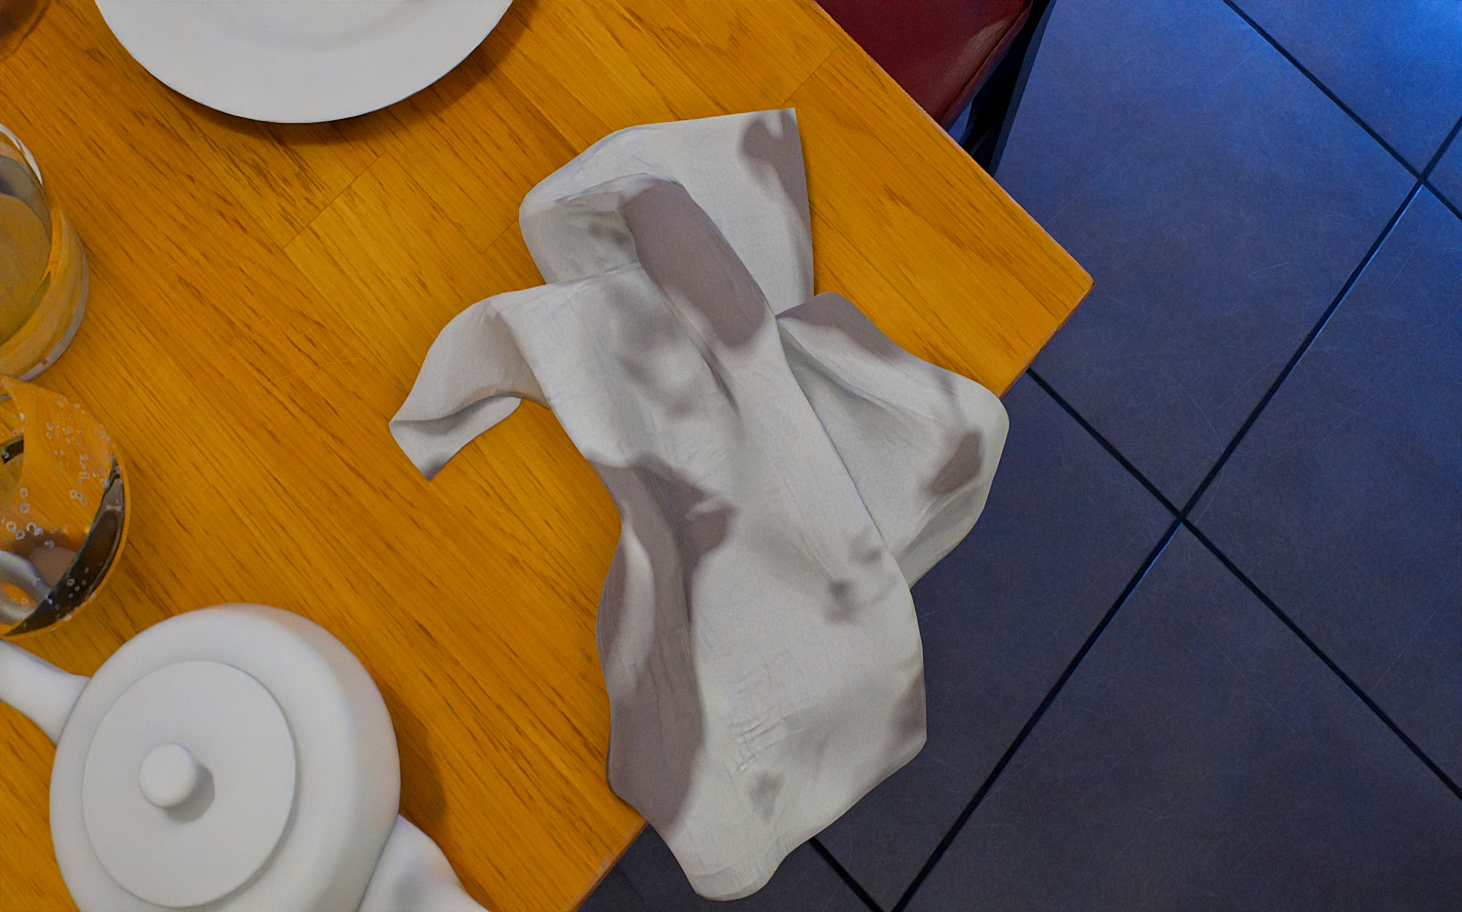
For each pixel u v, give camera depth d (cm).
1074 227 144.9
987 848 127.8
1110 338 141.9
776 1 63.6
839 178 61.4
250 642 45.7
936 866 127.1
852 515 53.8
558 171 58.4
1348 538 138.0
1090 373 140.7
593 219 57.3
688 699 52.0
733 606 55.6
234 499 55.9
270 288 58.4
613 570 53.2
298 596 55.1
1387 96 151.6
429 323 58.4
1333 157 149.1
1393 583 137.0
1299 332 143.5
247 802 43.0
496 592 55.6
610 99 61.7
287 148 60.1
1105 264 144.0
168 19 59.2
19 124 59.6
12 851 51.9
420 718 54.2
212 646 45.4
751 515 54.2
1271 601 135.8
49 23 60.9
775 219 59.6
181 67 58.5
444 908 44.0
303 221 59.2
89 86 60.2
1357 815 130.8
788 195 59.5
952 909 126.2
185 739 43.1
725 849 53.0
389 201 59.7
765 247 59.7
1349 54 152.7
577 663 55.1
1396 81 152.2
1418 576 137.4
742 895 54.2
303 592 55.1
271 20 60.7
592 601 55.8
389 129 60.6
